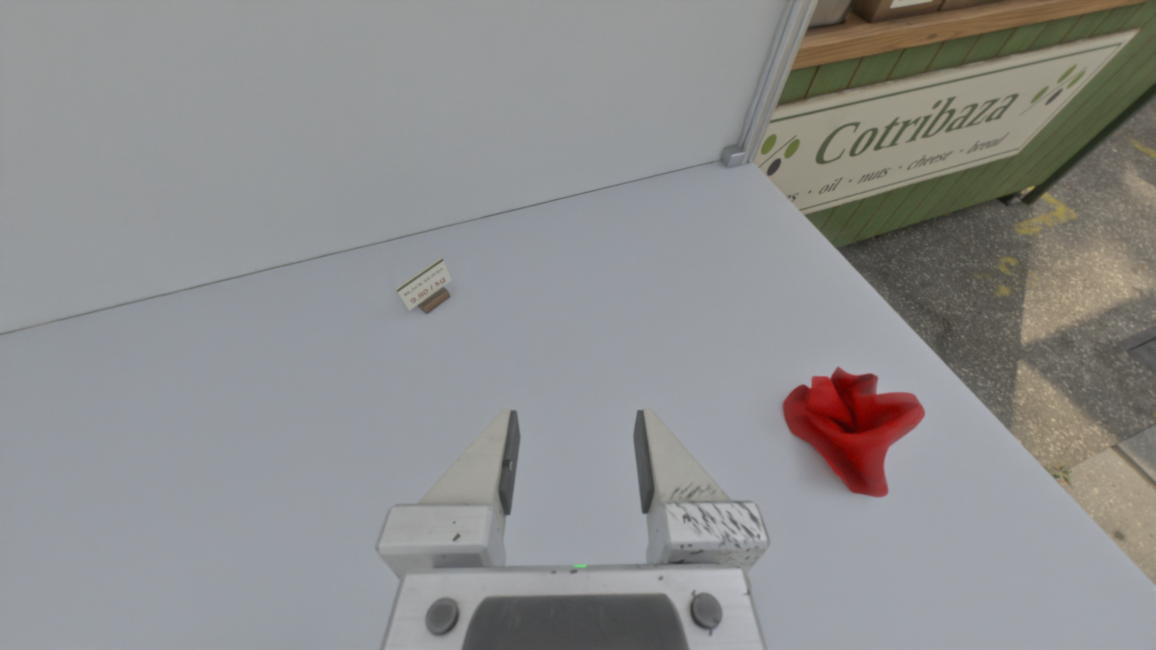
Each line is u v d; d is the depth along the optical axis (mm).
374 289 604
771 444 493
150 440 480
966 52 970
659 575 85
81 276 530
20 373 521
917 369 552
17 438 478
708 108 682
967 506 460
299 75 448
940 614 406
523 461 476
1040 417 1309
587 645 65
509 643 65
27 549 418
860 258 1660
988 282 1607
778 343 570
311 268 623
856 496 464
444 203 642
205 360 537
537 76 541
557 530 438
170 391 513
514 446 129
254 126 470
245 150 486
